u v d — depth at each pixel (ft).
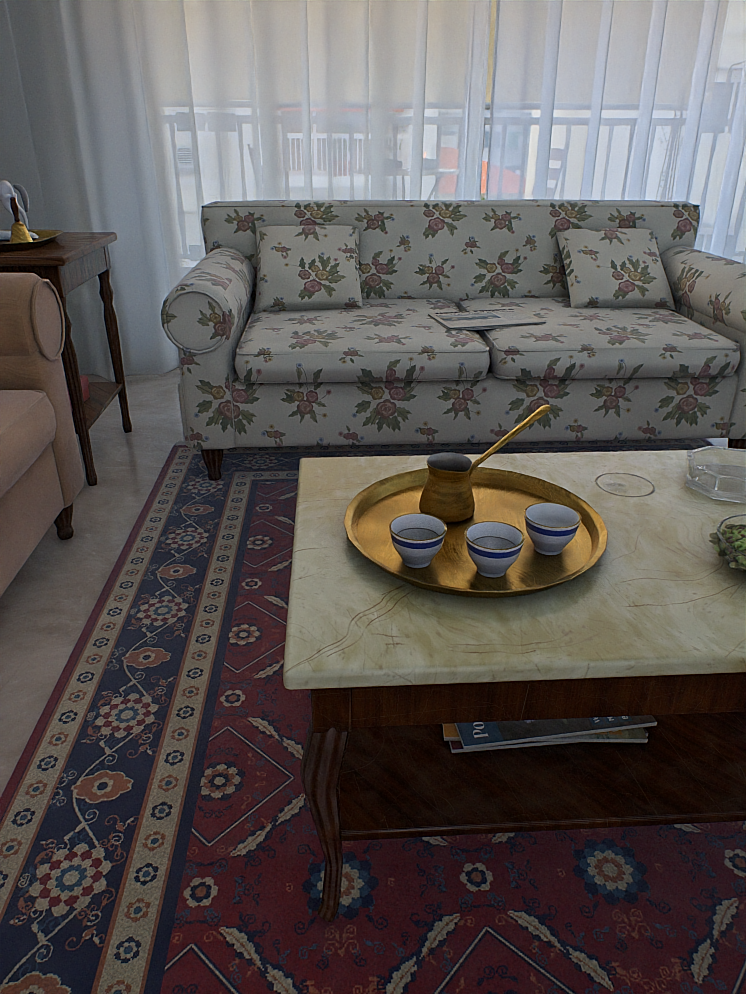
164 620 4.784
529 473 3.597
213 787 3.558
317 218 7.693
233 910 2.993
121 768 3.663
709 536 2.892
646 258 7.543
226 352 6.103
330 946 2.861
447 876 3.135
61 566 5.421
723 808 2.867
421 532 2.867
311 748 2.506
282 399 6.328
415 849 3.253
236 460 7.153
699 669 2.345
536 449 7.438
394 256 7.816
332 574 2.759
